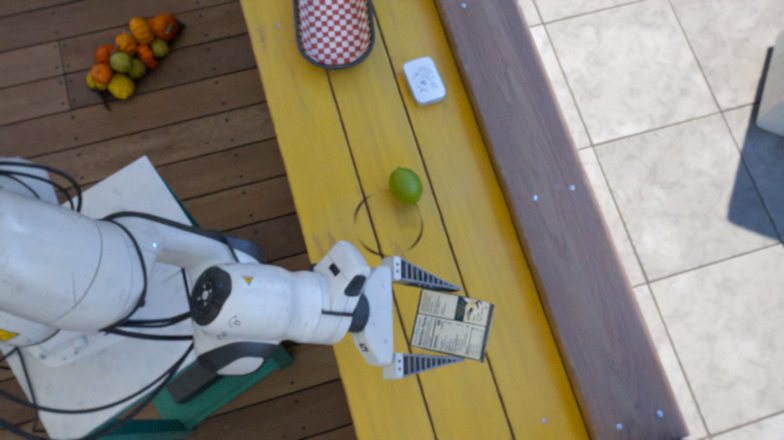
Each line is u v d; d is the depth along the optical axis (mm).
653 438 1133
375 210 1274
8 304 588
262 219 2238
